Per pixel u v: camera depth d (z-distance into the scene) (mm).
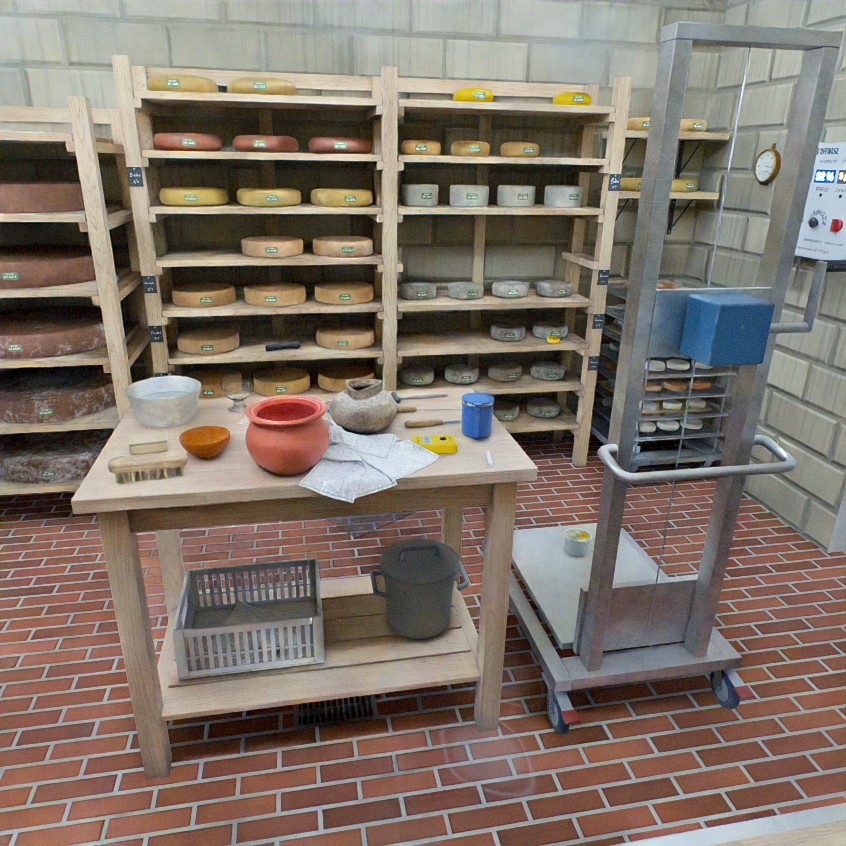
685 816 1691
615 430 1657
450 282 3545
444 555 2015
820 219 2656
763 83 3080
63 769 1791
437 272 3512
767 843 680
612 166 3077
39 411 2749
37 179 3013
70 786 1743
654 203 1435
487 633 1803
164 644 1992
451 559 2000
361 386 1802
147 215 2786
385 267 3050
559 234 3561
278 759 1832
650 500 3283
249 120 3086
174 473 1520
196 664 1820
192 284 3171
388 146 2864
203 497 1466
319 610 1856
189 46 2936
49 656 2194
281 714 1980
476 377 3466
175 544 2069
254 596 2187
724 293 1545
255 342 3317
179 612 1839
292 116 3114
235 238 3263
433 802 1716
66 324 2814
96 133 2991
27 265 2558
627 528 3026
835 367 2760
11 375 3036
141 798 1714
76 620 2366
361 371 3389
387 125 2833
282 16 2961
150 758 1743
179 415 1805
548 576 2285
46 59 2856
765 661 2226
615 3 3197
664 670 1933
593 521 3081
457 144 3056
